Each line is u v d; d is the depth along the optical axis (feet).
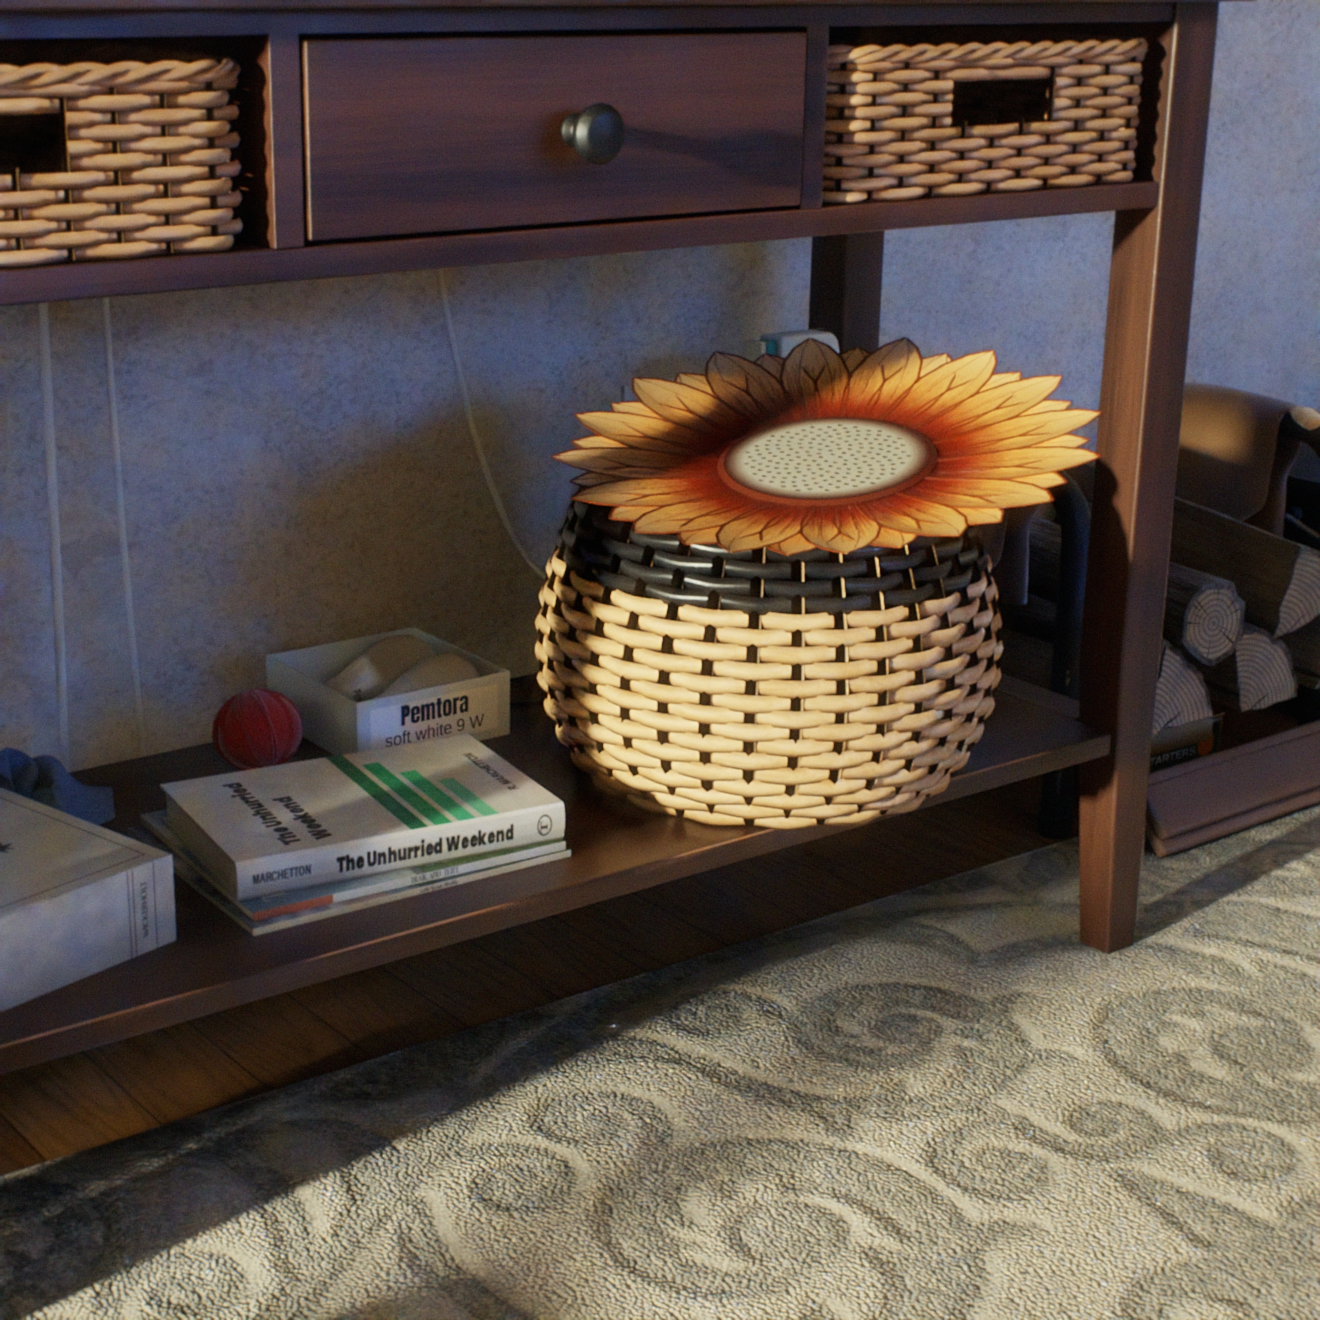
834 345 6.305
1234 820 6.845
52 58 4.554
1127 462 5.649
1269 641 6.893
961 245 7.148
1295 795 7.029
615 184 4.458
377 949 4.594
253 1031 5.605
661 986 5.815
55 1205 4.781
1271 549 6.944
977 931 6.171
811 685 4.982
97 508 5.598
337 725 5.538
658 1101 5.254
